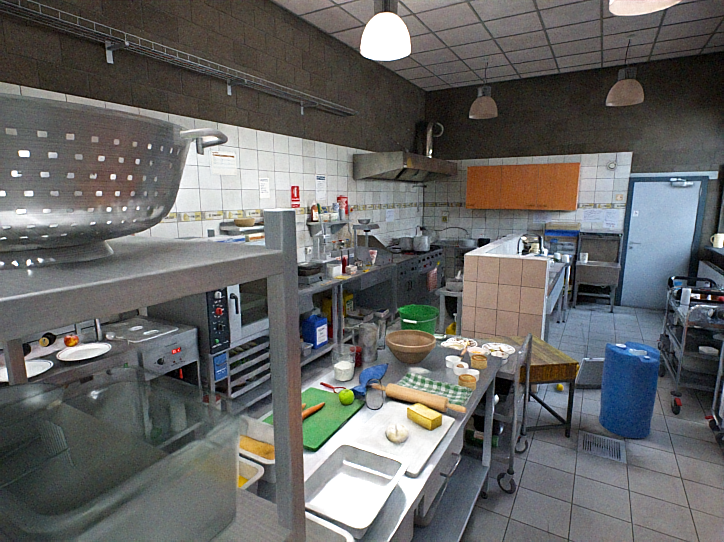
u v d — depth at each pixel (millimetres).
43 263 396
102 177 358
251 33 4041
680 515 2370
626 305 6800
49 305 296
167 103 3345
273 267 499
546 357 3108
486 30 4979
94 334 2779
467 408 1799
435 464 1426
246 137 4091
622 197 6596
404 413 1729
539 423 3330
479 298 3961
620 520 2335
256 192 4275
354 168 5865
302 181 4911
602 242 6791
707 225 6131
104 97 2924
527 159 7203
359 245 5970
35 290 294
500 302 3866
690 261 6281
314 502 1248
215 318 2939
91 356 2343
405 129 7284
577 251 6707
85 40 2790
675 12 4517
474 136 7596
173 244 573
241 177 4081
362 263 5151
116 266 394
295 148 4749
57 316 301
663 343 4153
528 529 2275
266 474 1319
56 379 2160
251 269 467
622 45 5511
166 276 375
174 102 3395
